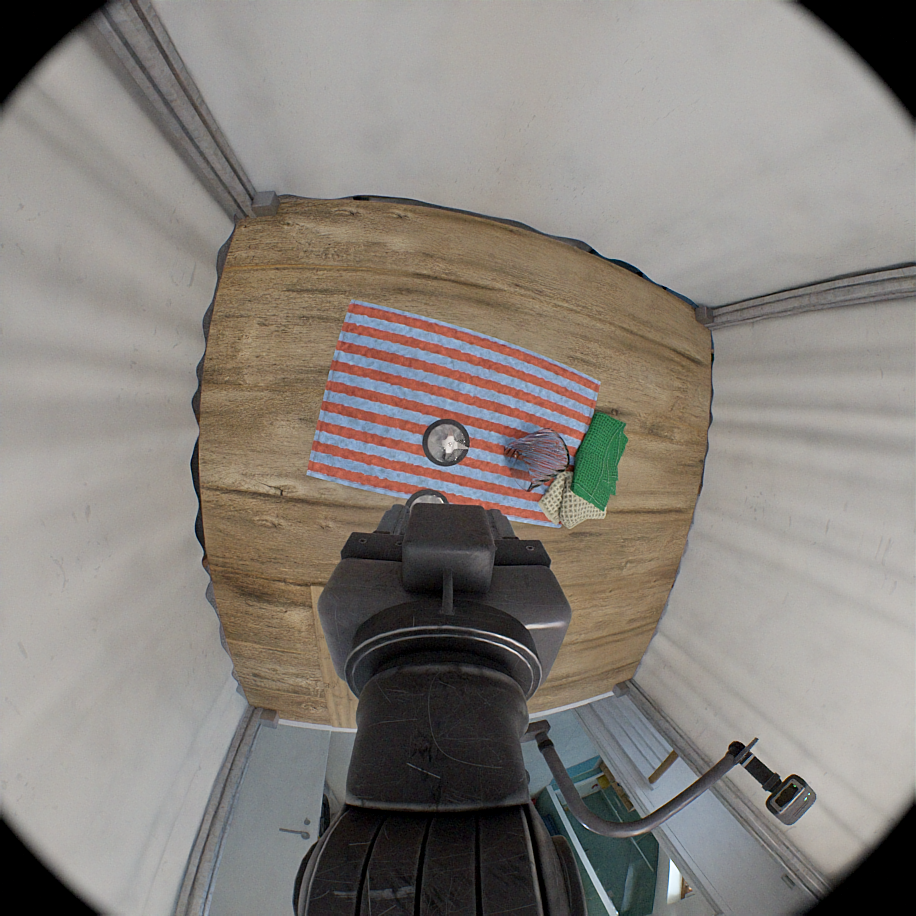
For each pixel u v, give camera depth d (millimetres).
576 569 576
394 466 472
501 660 77
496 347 475
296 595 474
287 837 517
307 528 463
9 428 72
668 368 557
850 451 238
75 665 109
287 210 371
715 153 160
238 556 444
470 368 473
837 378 257
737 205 221
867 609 153
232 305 383
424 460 480
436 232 430
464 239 440
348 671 80
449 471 490
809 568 302
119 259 160
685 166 207
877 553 162
